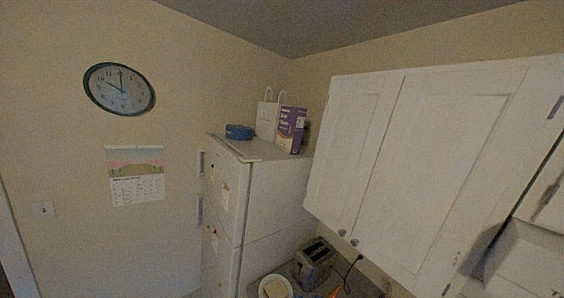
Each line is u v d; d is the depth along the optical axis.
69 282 1.024
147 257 1.258
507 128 0.382
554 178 0.348
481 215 0.418
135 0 0.826
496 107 0.398
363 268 0.991
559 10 0.483
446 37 0.673
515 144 0.374
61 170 0.858
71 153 0.860
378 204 0.619
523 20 0.531
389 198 0.593
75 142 0.856
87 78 0.793
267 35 1.053
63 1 0.709
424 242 0.517
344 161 0.729
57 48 0.737
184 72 1.035
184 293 1.567
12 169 0.767
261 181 0.772
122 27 0.829
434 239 0.498
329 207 0.804
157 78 0.968
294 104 1.448
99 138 0.904
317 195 0.872
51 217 0.886
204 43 1.050
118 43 0.838
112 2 0.786
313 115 1.273
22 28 0.673
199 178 1.305
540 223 0.353
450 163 0.461
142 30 0.873
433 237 0.500
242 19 0.907
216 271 1.077
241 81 1.262
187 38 0.992
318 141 0.868
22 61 0.696
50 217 0.884
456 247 0.456
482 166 0.414
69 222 0.938
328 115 0.789
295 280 0.973
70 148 0.853
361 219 0.674
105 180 0.974
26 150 0.773
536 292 0.291
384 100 0.590
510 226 0.372
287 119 0.966
